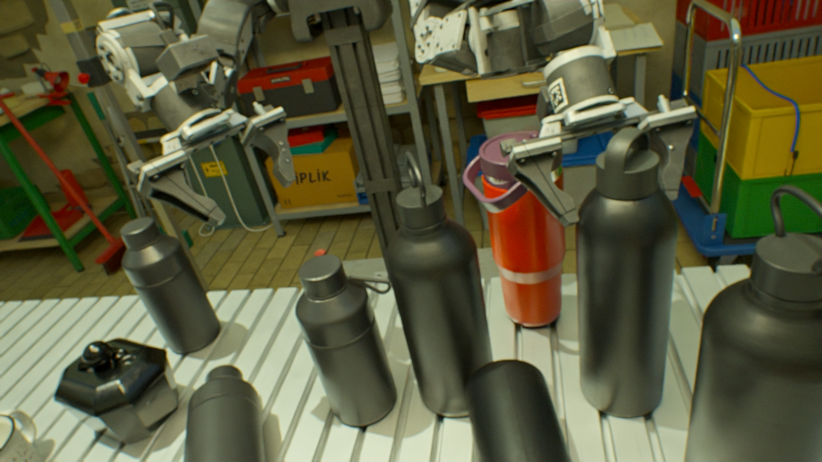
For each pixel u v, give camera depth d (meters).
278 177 0.590
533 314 0.664
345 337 0.533
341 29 0.866
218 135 0.563
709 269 0.714
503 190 0.574
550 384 0.604
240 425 0.547
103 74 1.595
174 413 0.687
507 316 0.712
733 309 0.356
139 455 0.631
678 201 1.943
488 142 0.609
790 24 1.790
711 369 0.375
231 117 0.561
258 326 0.797
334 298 0.527
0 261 2.980
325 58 2.269
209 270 2.454
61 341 0.863
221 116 0.550
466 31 0.621
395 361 0.681
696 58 1.983
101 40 0.530
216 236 2.731
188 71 0.502
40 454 0.662
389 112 2.159
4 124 2.343
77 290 2.535
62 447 0.673
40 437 0.691
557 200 0.473
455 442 0.563
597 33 0.502
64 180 2.457
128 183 2.941
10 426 0.613
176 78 0.508
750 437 0.370
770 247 0.338
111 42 0.519
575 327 0.671
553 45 0.504
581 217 0.467
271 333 0.777
